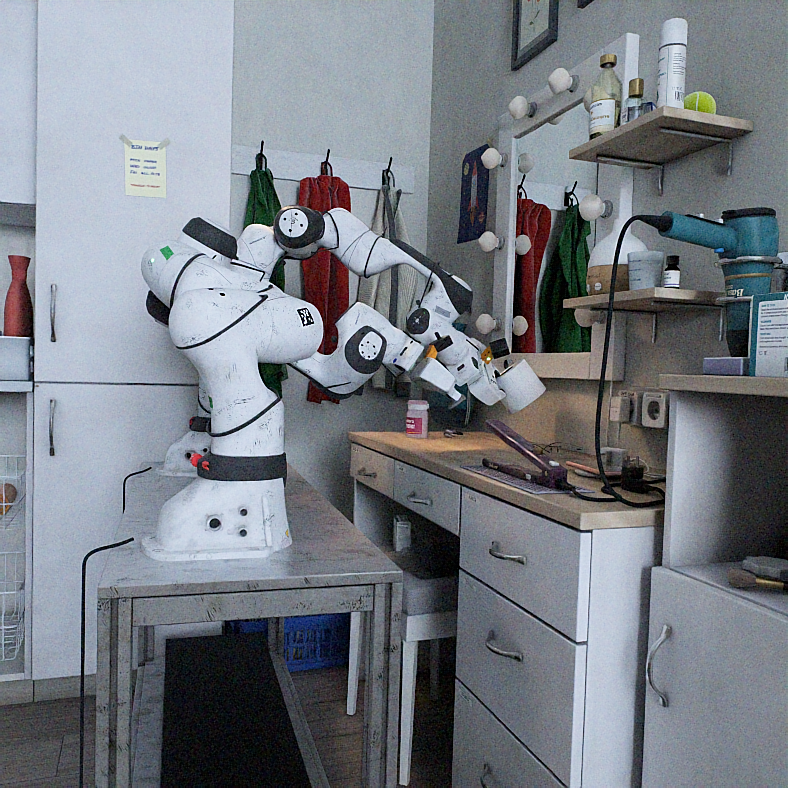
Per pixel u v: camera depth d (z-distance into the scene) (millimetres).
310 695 2116
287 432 2699
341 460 2773
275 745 1359
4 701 2001
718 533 1074
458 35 2583
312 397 2671
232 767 1281
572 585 1069
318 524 1271
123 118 1972
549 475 1223
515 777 1219
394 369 1615
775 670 849
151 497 1471
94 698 2057
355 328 1563
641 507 1103
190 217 2042
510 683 1240
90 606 2009
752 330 957
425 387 1711
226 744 1357
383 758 1014
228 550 1044
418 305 1807
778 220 1281
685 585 990
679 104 1304
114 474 2012
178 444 1781
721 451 1068
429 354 1648
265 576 955
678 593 1002
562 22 1947
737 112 1372
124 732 908
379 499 2217
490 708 1308
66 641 1993
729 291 1206
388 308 2645
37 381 1955
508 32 2232
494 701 1294
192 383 2067
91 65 1940
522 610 1208
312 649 2291
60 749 1786
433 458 1615
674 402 1042
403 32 2766
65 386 1959
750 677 884
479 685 1350
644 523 1082
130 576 937
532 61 2093
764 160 1312
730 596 924
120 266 1989
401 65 2770
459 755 1428
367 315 1584
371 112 2741
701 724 958
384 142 2764
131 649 916
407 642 1667
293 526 1250
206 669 1683
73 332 1959
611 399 1592
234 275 1164
